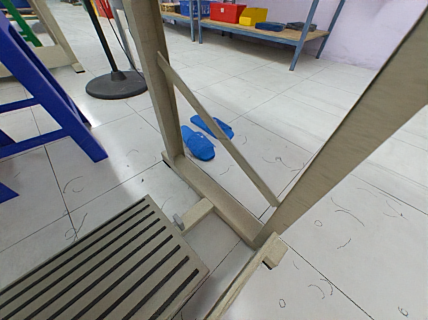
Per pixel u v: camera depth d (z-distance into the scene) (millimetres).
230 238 424
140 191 514
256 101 947
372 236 436
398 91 92
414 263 395
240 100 950
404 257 403
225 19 1624
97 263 308
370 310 334
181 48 1721
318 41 1553
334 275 374
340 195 522
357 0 1258
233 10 1528
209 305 333
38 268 314
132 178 548
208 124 297
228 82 1129
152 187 525
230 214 417
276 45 1837
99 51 1569
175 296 246
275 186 540
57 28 1030
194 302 336
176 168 523
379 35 1268
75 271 302
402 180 571
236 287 220
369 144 115
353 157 127
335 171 144
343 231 444
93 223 442
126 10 258
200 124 743
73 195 498
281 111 876
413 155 661
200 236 425
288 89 1073
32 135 688
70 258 320
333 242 423
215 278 365
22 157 600
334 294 351
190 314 323
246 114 846
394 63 88
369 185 552
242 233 389
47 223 438
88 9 761
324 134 744
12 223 436
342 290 356
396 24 1185
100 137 690
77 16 3181
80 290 275
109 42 1821
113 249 326
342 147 129
